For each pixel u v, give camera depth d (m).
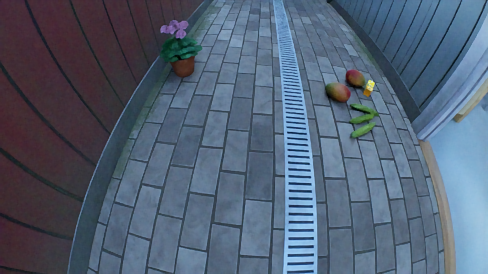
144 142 0.786
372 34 1.282
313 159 0.759
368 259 0.509
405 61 0.920
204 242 0.566
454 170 0.694
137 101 0.852
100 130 0.609
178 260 0.521
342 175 0.714
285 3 1.948
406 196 0.642
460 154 0.757
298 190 0.679
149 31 0.851
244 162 0.748
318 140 0.816
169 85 1.008
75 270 0.375
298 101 0.948
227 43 1.280
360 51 1.343
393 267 0.470
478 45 0.335
